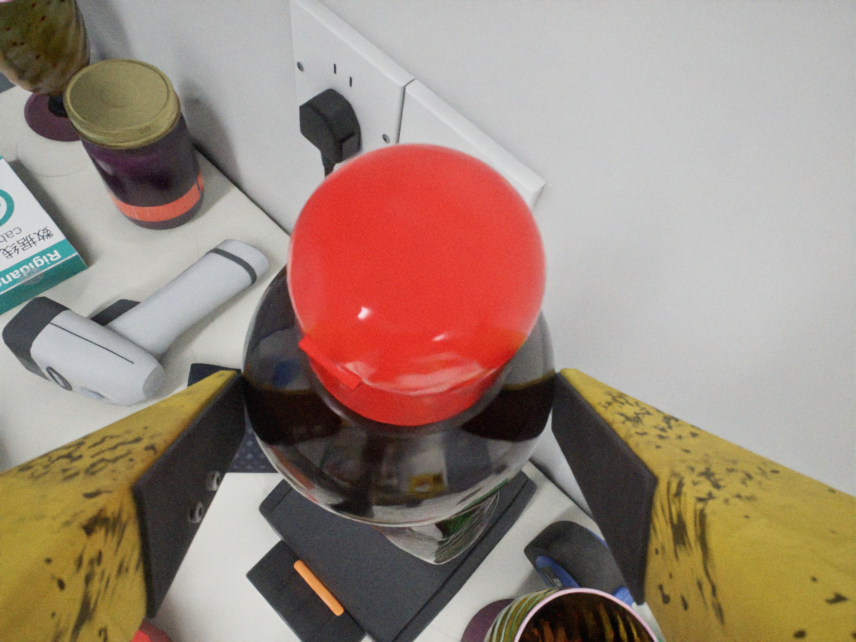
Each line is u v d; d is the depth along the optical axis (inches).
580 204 10.97
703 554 2.60
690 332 11.06
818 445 10.61
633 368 12.94
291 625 14.51
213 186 22.57
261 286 20.95
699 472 3.04
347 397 3.41
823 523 2.57
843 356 9.13
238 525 17.38
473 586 17.48
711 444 3.39
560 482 19.44
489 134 11.51
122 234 21.14
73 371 16.50
